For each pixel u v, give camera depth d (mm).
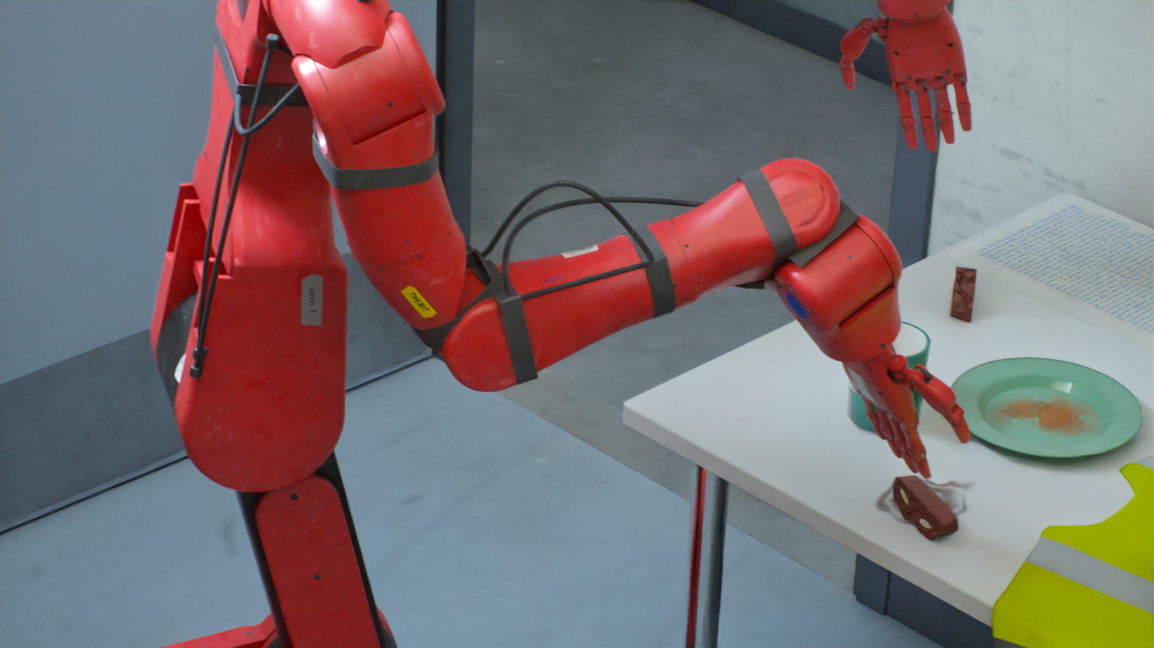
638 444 4504
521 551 4250
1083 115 3619
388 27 2566
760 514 4351
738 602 4162
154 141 4144
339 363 2880
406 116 2572
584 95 5547
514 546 4261
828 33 5696
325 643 3075
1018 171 3722
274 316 2836
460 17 4514
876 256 2742
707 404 3196
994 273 3469
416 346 4664
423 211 2612
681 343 4773
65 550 4211
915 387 2812
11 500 4219
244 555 4216
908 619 4117
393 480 4397
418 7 4387
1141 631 2861
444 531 4287
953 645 4070
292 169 2820
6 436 4167
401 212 2602
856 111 5530
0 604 4093
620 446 4497
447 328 2669
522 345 2689
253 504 2984
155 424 4351
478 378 2691
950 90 3759
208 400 2860
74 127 4039
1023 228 3568
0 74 3921
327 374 2882
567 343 2712
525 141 5373
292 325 2846
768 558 4258
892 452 3126
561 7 5887
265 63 2672
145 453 4360
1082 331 3361
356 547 3043
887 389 2829
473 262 2737
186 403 2863
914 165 3827
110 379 4257
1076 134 3636
